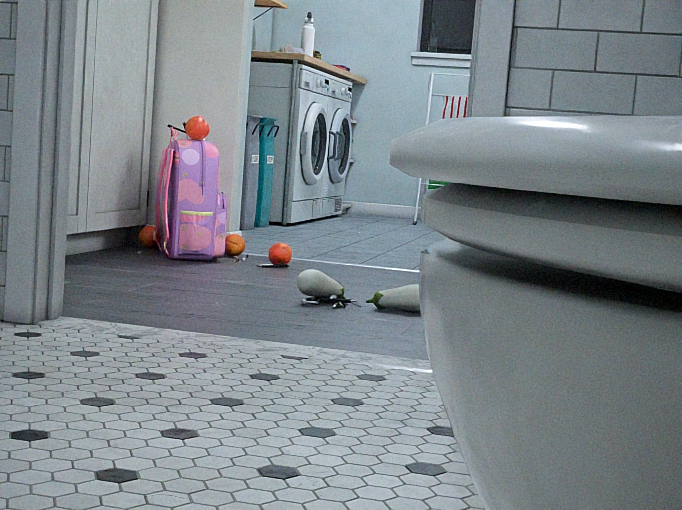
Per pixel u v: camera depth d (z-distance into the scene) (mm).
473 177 257
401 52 6831
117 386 1752
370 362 2096
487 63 1963
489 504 306
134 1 3695
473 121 277
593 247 229
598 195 227
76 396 1667
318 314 2666
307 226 5562
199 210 3559
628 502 238
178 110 3922
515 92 1968
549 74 1951
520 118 259
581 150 224
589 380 238
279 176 5442
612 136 224
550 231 240
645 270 219
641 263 219
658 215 224
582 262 234
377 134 6913
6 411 1549
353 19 6885
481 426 281
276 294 2964
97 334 2185
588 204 242
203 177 3551
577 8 1929
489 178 250
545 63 1951
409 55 6821
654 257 217
